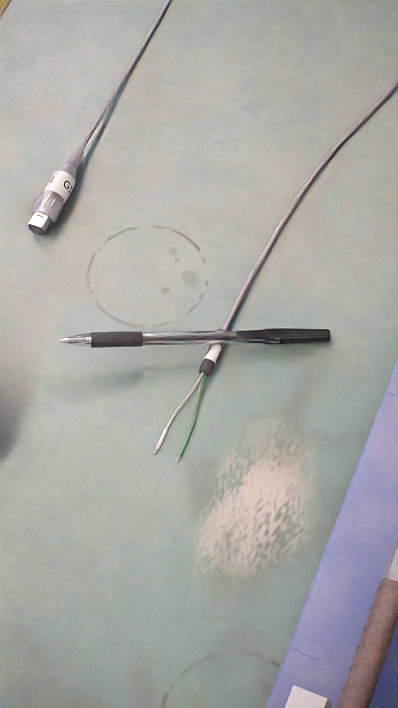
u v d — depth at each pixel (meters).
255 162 0.854
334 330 0.795
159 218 0.832
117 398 0.770
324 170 0.852
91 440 0.757
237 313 0.799
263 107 0.876
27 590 0.714
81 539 0.728
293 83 0.887
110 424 0.762
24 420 0.763
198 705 0.685
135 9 0.916
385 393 0.767
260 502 0.740
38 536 0.729
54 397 0.770
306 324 0.796
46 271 0.812
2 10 0.915
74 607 0.710
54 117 0.870
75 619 0.706
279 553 0.726
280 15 0.916
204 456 0.753
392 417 0.758
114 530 0.731
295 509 0.739
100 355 0.784
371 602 0.705
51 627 0.704
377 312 0.801
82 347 0.787
